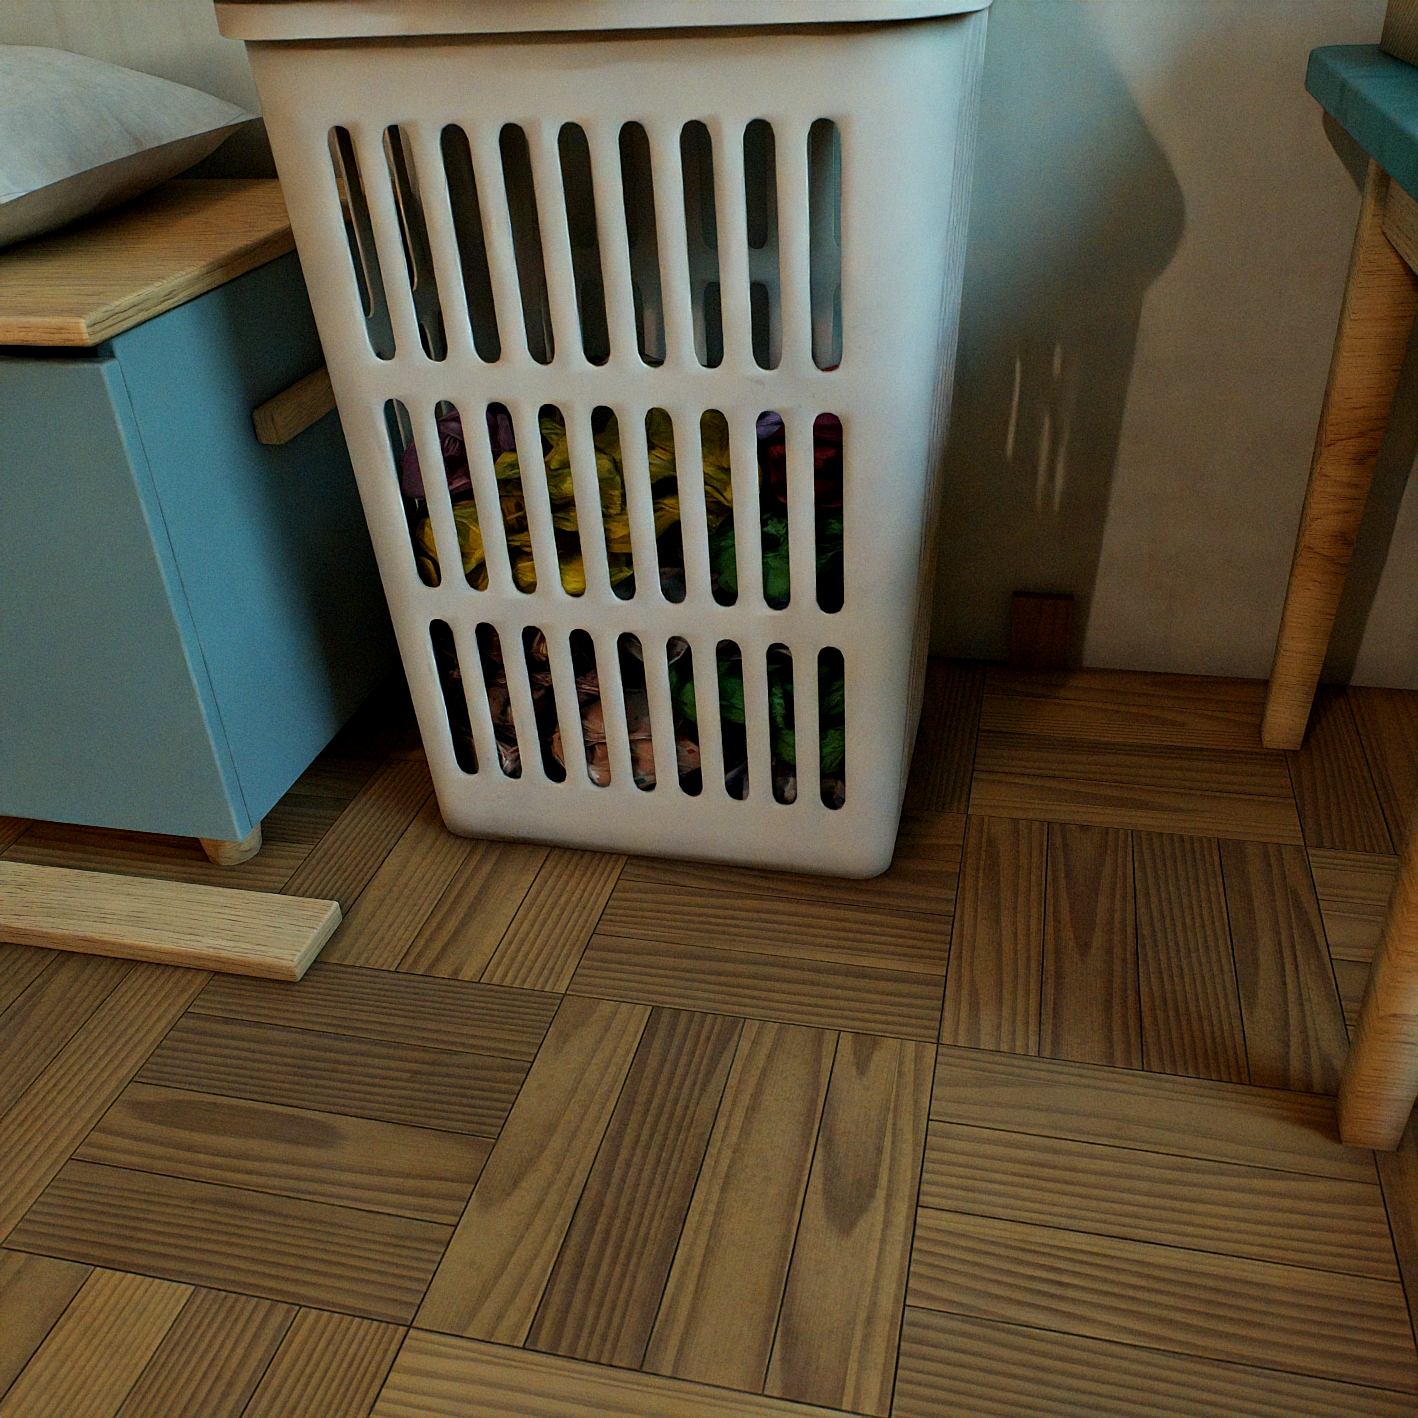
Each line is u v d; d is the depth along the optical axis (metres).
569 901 0.949
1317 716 1.107
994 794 1.035
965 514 1.145
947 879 0.950
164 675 0.890
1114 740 1.091
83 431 0.803
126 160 0.941
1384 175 0.834
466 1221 0.723
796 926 0.915
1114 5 0.927
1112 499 1.109
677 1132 0.768
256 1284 0.696
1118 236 1.003
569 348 0.770
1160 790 1.029
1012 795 1.033
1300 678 1.032
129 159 0.945
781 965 0.882
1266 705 1.073
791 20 0.638
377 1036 0.844
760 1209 0.720
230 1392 0.645
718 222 0.710
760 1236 0.706
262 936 0.904
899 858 0.973
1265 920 0.897
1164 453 1.080
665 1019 0.845
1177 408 1.059
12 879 0.971
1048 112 0.971
